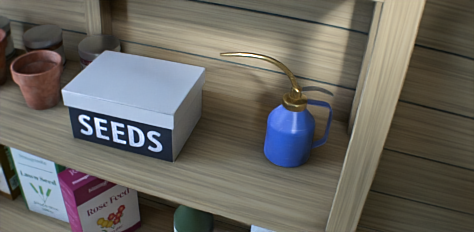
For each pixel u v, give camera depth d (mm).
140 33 952
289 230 634
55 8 990
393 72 455
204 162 732
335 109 899
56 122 795
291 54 865
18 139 748
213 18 877
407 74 806
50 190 1051
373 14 711
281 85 910
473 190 888
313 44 839
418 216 974
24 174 1047
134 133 714
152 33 943
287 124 694
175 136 710
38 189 1064
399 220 998
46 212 1111
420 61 783
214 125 816
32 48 888
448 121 826
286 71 666
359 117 498
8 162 1098
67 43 1035
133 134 716
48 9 998
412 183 932
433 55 769
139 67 773
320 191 691
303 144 708
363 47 808
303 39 840
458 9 709
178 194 670
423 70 791
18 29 1065
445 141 851
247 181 701
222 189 684
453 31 732
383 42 442
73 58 1055
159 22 922
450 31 734
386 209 993
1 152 1064
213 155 748
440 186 911
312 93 896
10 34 972
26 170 1035
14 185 1140
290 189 692
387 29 433
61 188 945
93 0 891
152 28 936
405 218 989
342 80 859
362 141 513
